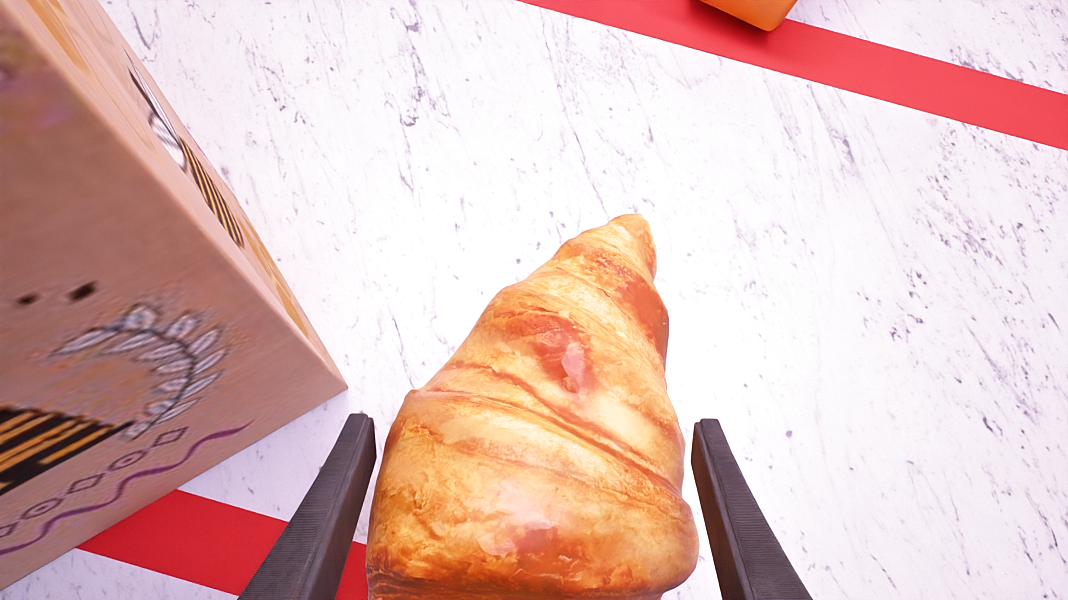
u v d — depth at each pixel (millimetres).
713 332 333
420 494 147
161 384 211
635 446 161
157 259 157
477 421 152
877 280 344
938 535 316
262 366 241
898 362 335
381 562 148
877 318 339
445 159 347
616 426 160
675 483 167
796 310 338
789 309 338
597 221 343
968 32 382
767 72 369
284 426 311
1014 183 361
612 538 146
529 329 166
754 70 369
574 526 143
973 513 319
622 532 147
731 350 331
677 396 325
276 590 118
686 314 334
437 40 363
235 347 217
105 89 135
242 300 194
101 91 129
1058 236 356
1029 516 320
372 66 357
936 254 349
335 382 299
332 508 136
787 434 323
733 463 148
